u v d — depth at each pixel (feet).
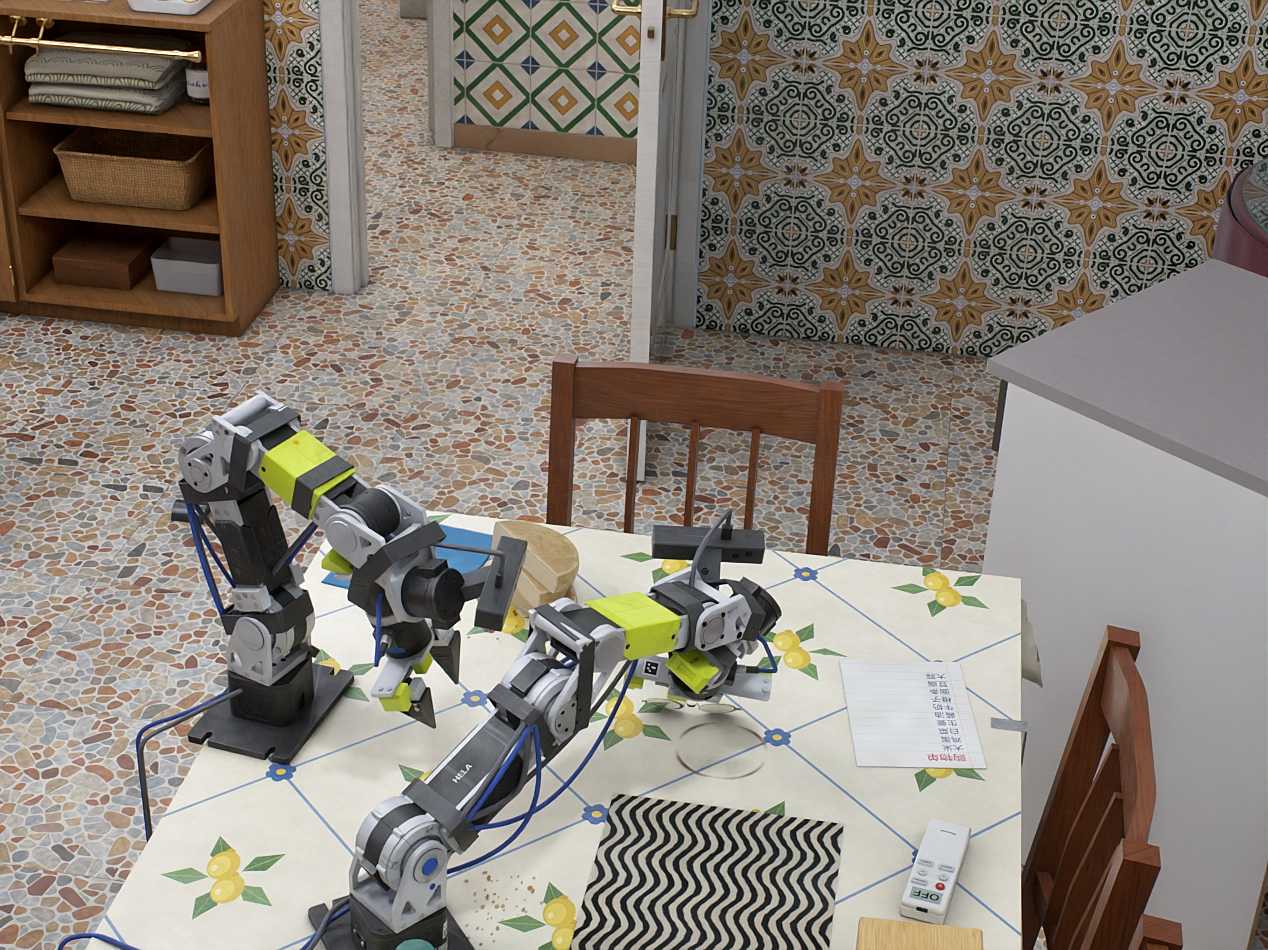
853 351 16.195
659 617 6.668
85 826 10.805
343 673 7.828
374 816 6.288
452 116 19.857
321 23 15.791
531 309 16.713
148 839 7.681
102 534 13.412
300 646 7.478
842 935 6.666
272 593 7.353
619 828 7.106
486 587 6.853
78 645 12.280
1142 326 10.142
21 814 10.877
